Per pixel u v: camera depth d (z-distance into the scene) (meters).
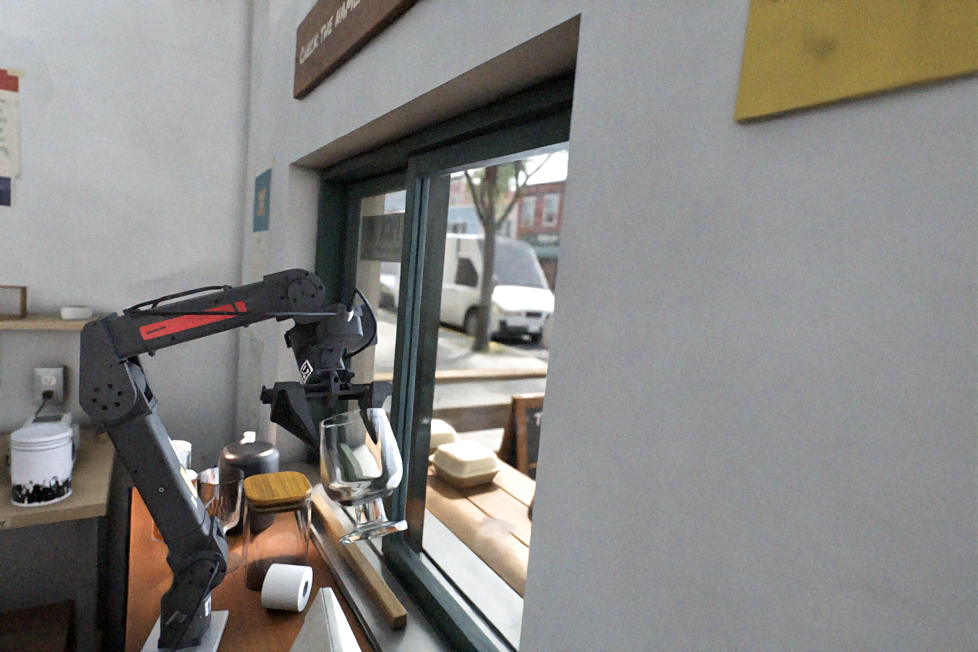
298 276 0.699
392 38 0.736
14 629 1.382
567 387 0.421
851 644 0.249
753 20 0.295
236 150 1.774
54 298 1.567
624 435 0.370
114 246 1.629
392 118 0.775
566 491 0.419
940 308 0.224
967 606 0.213
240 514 1.007
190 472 1.017
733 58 0.306
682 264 0.333
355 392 0.699
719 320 0.311
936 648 0.221
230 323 0.677
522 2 0.481
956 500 0.218
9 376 1.535
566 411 0.421
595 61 0.401
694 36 0.328
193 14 1.661
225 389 1.850
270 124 1.452
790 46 0.276
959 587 0.216
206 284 1.778
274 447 1.064
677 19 0.339
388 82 0.745
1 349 1.518
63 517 1.149
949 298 0.221
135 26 1.587
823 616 0.259
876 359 0.243
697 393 0.322
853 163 0.253
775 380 0.282
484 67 0.547
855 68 0.250
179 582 0.687
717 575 0.308
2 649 1.310
